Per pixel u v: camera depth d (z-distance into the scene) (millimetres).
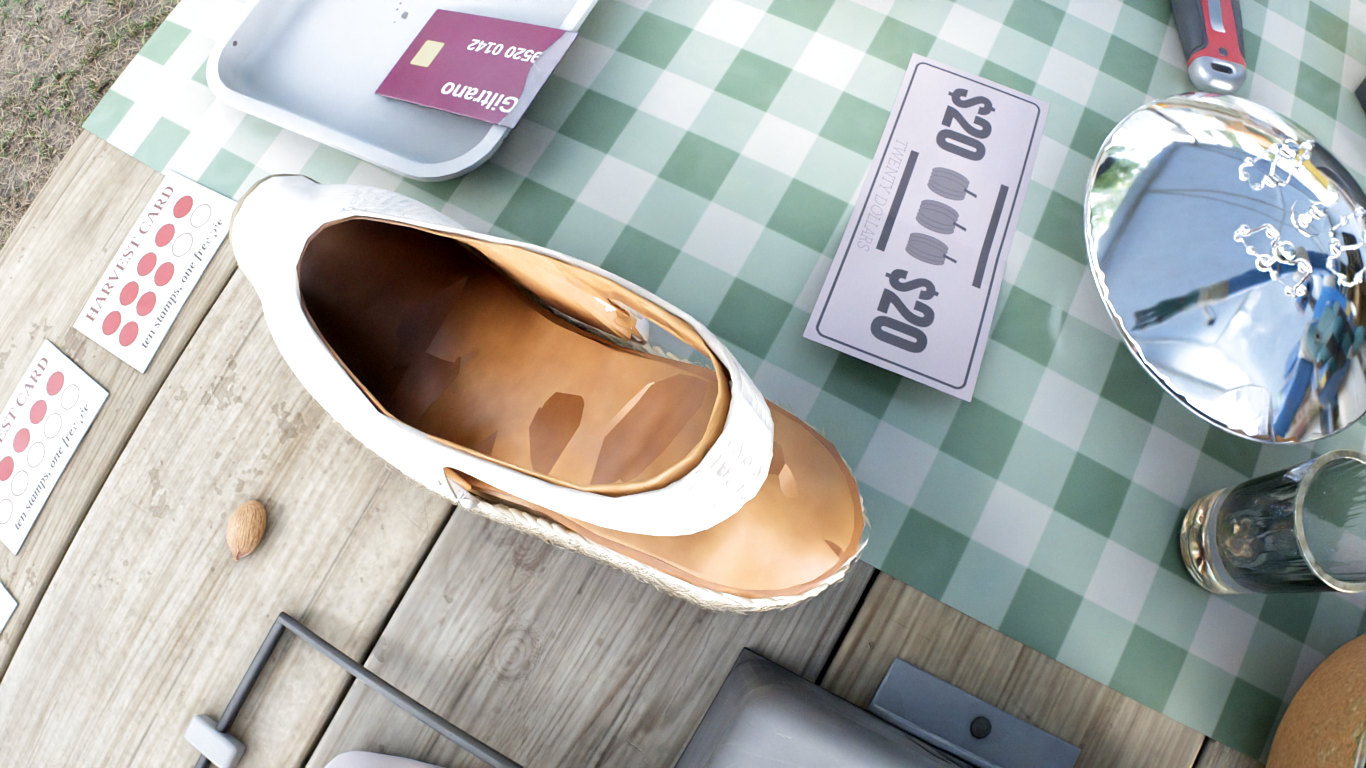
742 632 287
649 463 191
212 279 343
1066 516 289
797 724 163
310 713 288
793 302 320
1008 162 331
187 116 371
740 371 144
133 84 381
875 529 294
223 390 328
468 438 235
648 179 340
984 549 288
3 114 1352
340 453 316
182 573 307
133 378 333
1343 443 286
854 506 167
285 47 376
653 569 183
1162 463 291
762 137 342
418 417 259
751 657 281
